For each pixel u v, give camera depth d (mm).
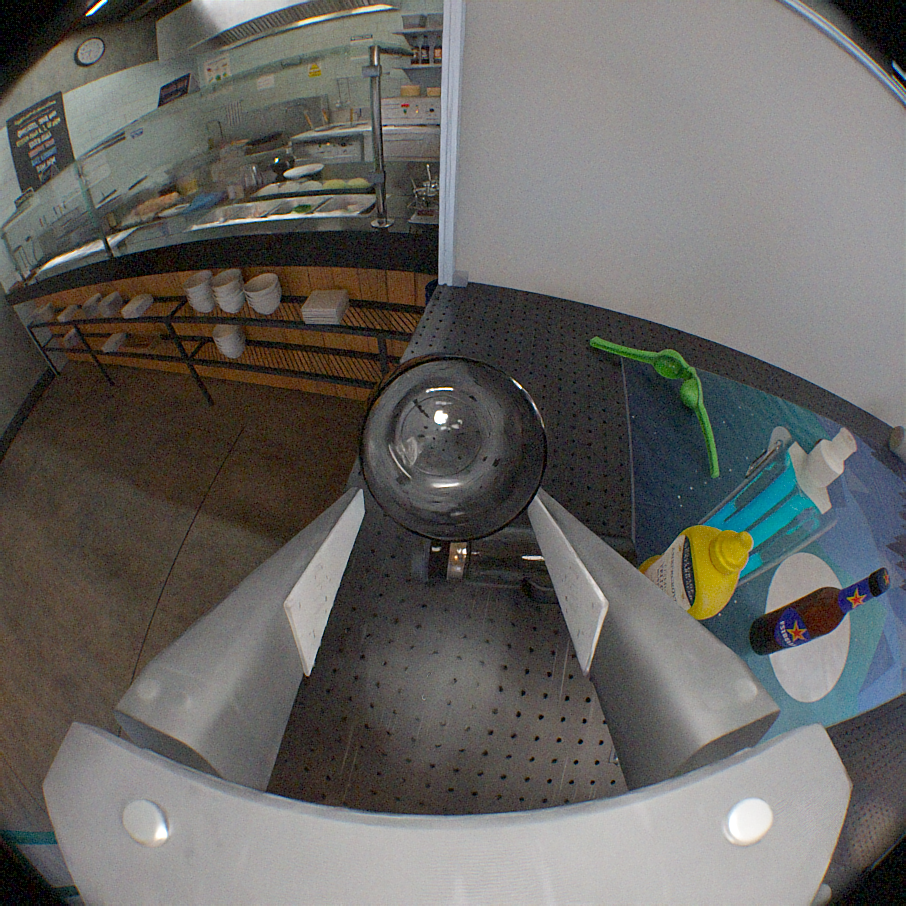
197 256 925
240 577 1220
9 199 792
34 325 1402
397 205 926
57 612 994
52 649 887
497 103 459
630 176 510
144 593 1134
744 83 263
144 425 1605
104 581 1129
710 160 422
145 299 1260
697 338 729
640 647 56
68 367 1932
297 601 74
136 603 1105
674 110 374
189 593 1163
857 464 543
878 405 618
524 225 653
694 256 590
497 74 412
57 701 755
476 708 350
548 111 452
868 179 243
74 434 1564
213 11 845
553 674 370
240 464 1492
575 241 652
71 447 1510
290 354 1514
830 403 653
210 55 1653
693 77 304
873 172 221
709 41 226
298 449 1542
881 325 459
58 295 1372
